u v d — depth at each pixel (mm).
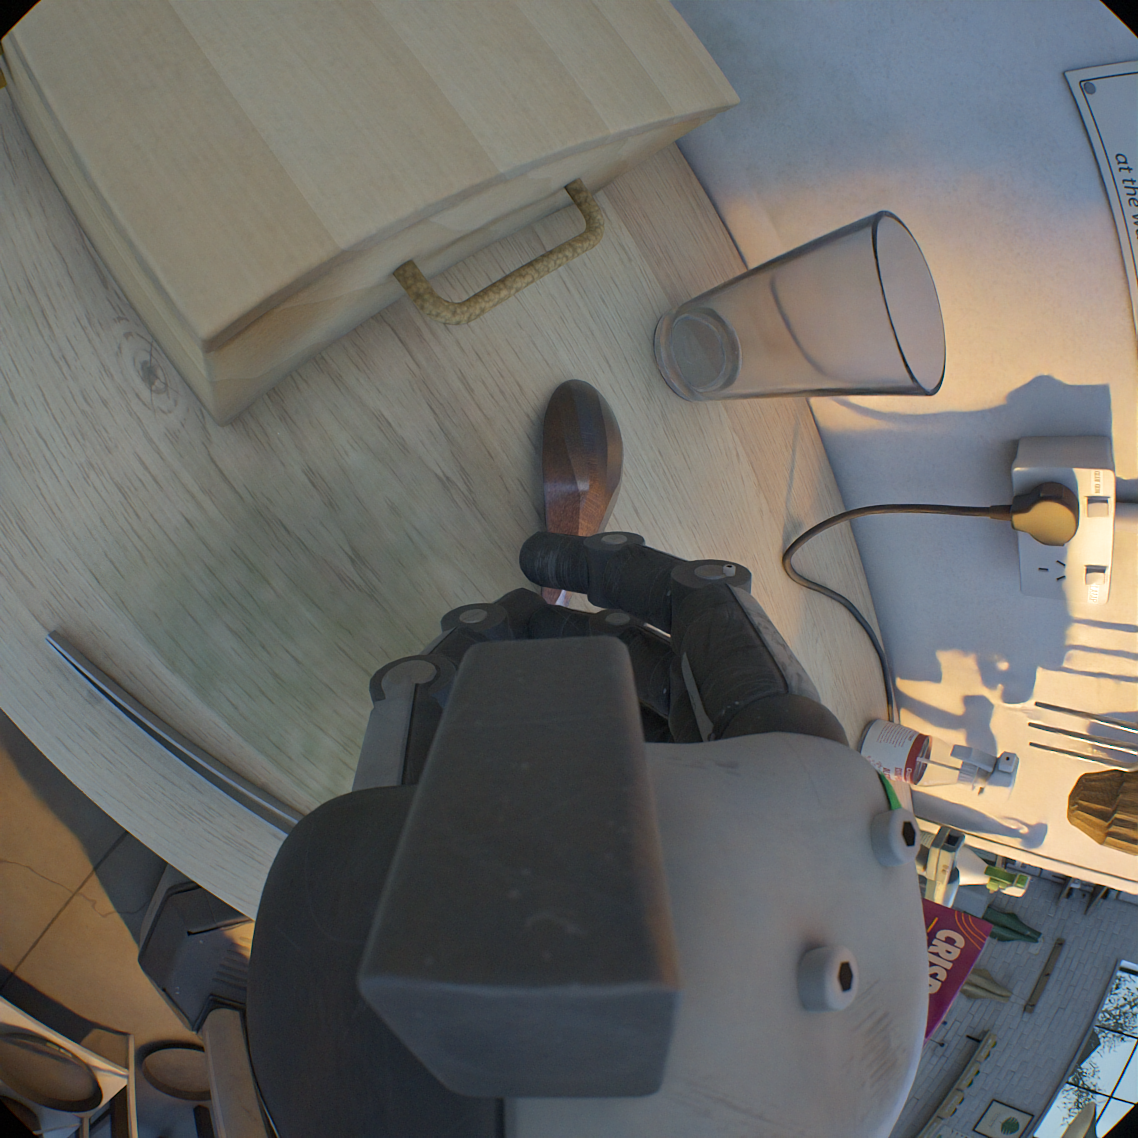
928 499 374
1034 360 238
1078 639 324
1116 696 313
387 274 152
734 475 345
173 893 700
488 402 243
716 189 315
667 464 309
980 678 443
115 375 149
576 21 122
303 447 198
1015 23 104
